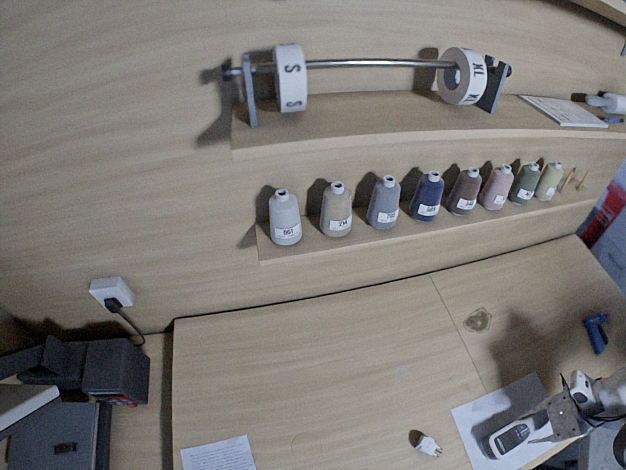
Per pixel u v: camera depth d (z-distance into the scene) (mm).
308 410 630
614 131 427
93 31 289
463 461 521
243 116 381
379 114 383
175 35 329
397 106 406
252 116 344
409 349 734
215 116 429
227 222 591
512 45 420
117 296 630
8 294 585
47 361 528
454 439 561
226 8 321
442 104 421
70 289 627
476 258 943
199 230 589
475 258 941
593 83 500
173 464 521
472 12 372
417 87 461
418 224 600
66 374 579
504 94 489
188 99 399
